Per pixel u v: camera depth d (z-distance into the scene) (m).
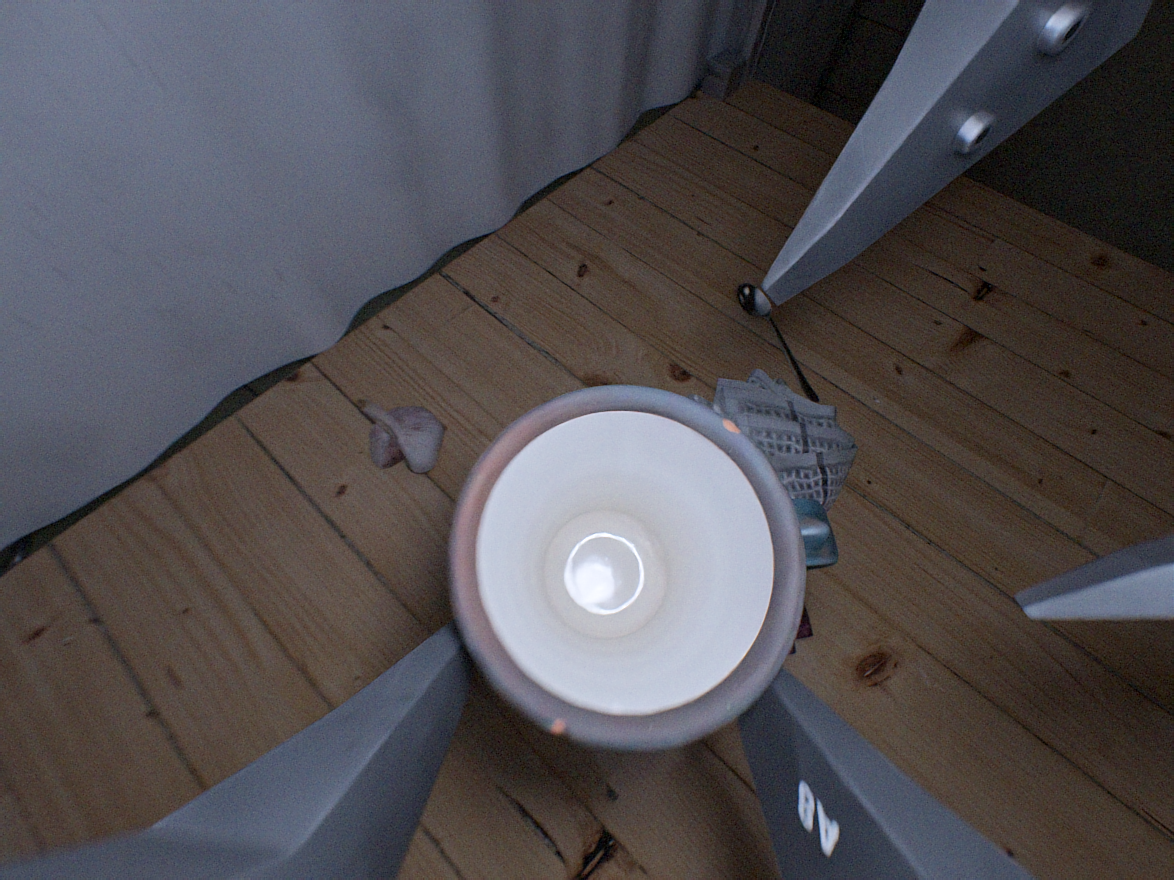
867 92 1.140
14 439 0.290
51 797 0.274
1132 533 0.361
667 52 0.540
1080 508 0.369
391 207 0.388
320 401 0.395
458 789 0.281
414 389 0.402
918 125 0.074
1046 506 0.369
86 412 0.312
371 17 0.296
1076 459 0.388
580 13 0.408
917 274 0.476
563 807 0.278
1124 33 0.086
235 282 0.331
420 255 0.443
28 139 0.225
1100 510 0.369
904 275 0.475
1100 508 0.370
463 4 0.325
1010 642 0.324
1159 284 0.478
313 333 0.397
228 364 0.377
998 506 0.368
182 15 0.237
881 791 0.063
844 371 0.421
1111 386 0.421
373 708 0.068
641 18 0.469
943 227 0.508
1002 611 0.333
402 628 0.319
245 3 0.253
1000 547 0.354
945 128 0.079
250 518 0.349
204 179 0.276
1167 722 0.305
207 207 0.286
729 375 0.416
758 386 0.357
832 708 0.304
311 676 0.305
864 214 0.086
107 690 0.299
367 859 0.064
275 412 0.389
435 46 0.335
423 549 0.343
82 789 0.276
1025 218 0.518
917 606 0.333
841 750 0.070
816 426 0.338
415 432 0.341
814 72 1.109
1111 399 0.415
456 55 0.346
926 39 0.072
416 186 0.397
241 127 0.283
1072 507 0.369
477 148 0.410
